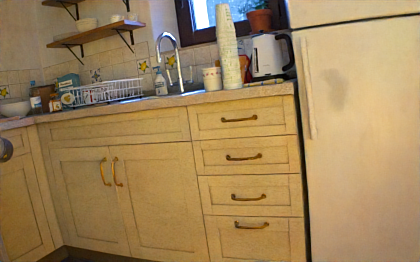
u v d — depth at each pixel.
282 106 1.216
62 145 1.703
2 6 2.137
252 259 1.373
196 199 1.423
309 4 1.076
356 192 1.121
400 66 0.994
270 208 1.295
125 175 1.560
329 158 1.141
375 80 1.035
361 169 1.102
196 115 1.354
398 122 1.026
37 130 1.772
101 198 1.663
